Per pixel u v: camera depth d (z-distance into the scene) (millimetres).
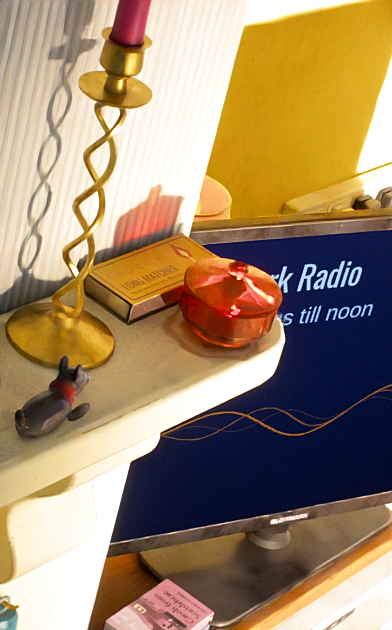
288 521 1921
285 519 1916
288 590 1890
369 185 2478
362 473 1939
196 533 1850
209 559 1898
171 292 1201
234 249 1617
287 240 1646
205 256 1250
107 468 1128
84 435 1059
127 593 1840
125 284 1189
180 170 1238
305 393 1800
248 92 2146
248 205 2300
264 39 2107
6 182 1086
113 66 1019
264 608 1871
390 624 2317
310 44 2199
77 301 1129
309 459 1873
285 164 2318
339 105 2346
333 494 1935
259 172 2275
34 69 1046
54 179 1124
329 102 2319
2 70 1022
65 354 1117
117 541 1793
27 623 1358
